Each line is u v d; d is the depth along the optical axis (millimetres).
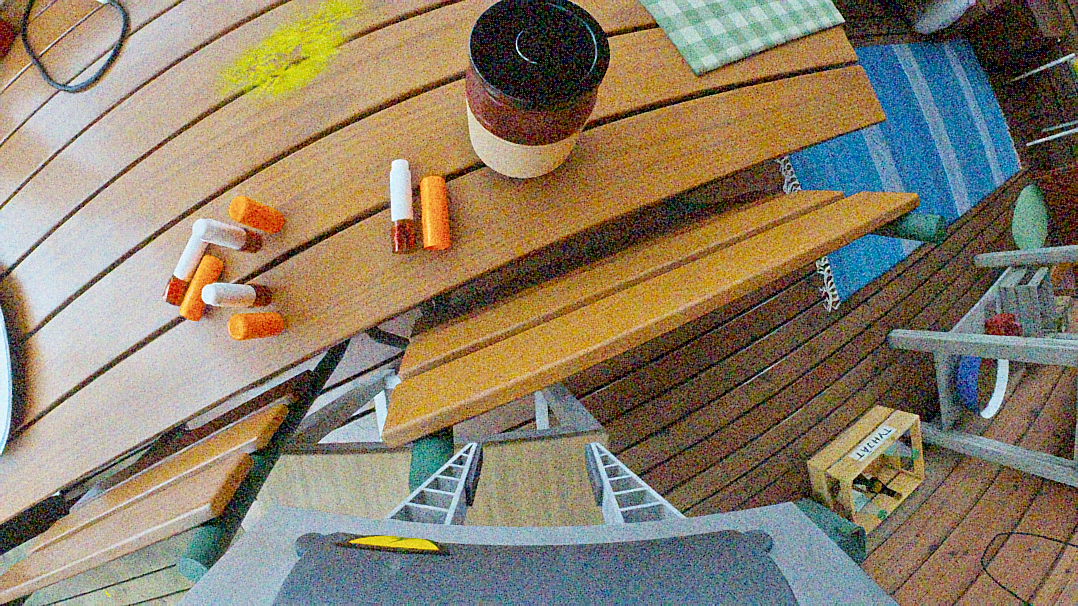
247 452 232
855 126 360
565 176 309
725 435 1128
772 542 59
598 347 192
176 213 256
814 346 1178
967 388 966
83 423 237
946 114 1321
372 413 969
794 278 1158
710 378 1115
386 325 972
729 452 1132
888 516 1044
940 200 1297
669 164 323
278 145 271
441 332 300
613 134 314
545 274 362
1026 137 1539
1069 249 887
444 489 119
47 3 200
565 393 597
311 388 360
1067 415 817
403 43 285
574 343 201
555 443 395
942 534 844
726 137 331
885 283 1237
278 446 262
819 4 350
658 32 320
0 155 202
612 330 200
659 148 321
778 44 341
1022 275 1084
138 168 246
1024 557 588
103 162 237
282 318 276
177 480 220
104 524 179
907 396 1283
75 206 233
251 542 55
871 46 1229
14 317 216
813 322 1175
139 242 250
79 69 222
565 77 179
